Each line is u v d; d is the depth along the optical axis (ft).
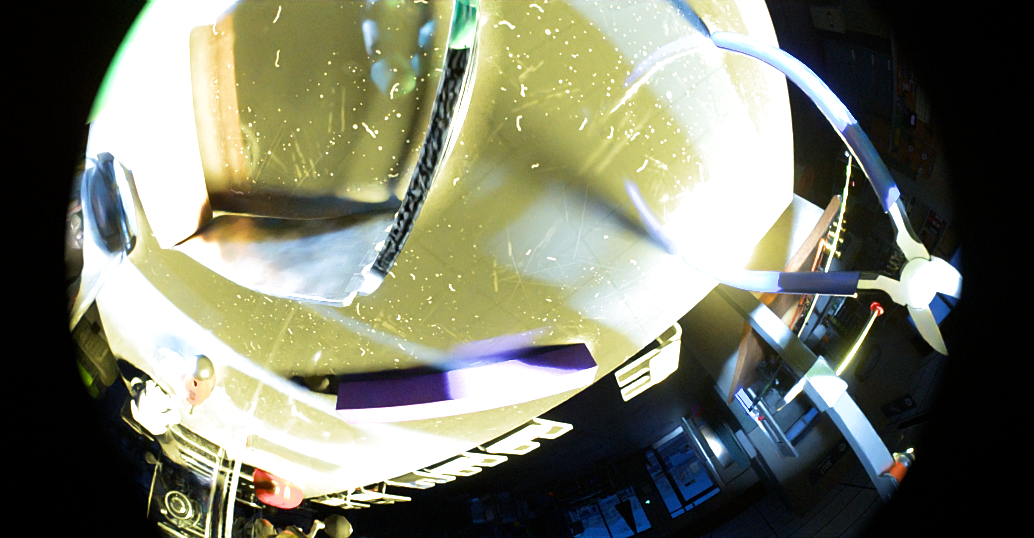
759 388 14.047
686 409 15.014
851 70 2.207
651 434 15.800
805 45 2.894
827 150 5.289
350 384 0.429
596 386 7.752
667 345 0.780
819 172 5.752
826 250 1.543
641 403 10.278
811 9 2.091
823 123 4.523
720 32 0.220
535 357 0.500
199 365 0.265
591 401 8.358
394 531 10.389
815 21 2.289
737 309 1.451
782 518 4.738
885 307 4.854
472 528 9.994
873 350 4.908
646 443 17.729
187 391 0.247
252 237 0.204
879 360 4.374
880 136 2.800
